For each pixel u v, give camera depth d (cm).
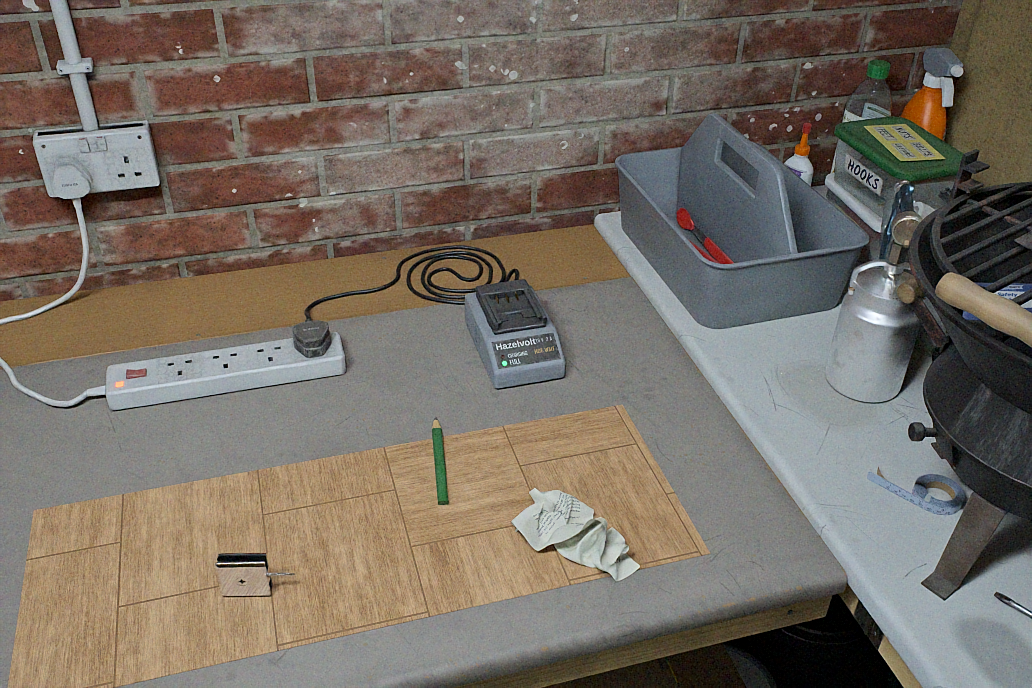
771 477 114.8
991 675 91.2
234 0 127.7
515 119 149.1
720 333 135.6
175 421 120.9
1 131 128.9
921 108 159.9
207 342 134.4
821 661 190.9
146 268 145.9
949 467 114.3
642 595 100.2
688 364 132.5
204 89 132.9
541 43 143.1
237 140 138.7
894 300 115.2
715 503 111.1
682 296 139.9
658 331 138.7
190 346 133.6
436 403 124.7
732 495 112.2
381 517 108.2
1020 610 96.7
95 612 97.0
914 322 117.1
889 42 160.4
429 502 110.3
